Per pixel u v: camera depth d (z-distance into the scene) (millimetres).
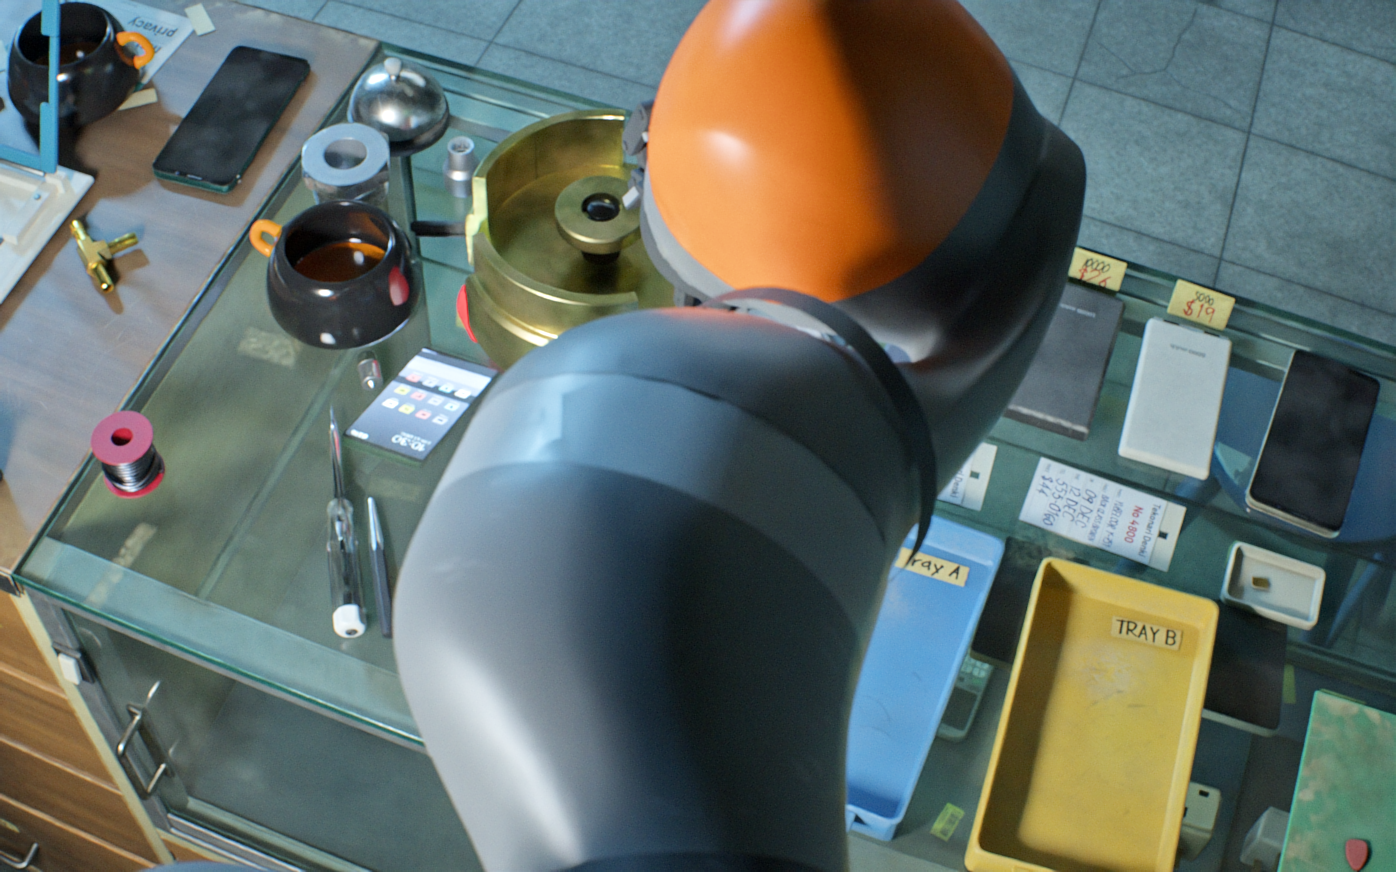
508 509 472
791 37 568
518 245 1077
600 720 443
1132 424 1285
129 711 1299
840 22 569
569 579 457
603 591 455
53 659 1267
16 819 1707
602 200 1053
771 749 447
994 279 619
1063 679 1163
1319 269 2664
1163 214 2707
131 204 1362
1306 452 1283
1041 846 1090
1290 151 2818
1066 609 1196
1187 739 1130
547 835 445
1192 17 3001
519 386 510
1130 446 1273
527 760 450
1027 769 1122
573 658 449
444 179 1383
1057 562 1186
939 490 571
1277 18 3022
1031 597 1187
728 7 588
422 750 1132
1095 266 1365
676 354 497
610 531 461
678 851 429
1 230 1324
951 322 632
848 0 572
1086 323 1332
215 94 1428
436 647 471
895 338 649
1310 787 1125
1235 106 2871
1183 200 2729
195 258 1333
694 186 599
